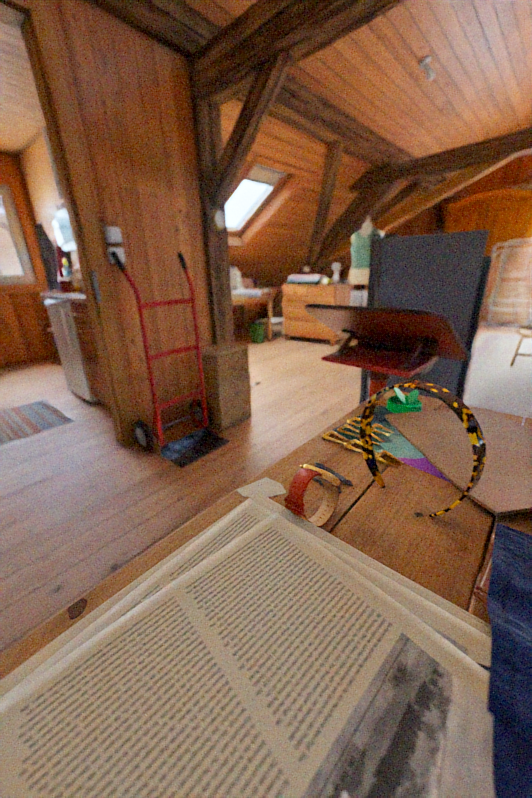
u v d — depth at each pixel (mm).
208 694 201
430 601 252
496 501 377
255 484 437
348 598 254
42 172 3332
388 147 3636
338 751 177
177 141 1871
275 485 434
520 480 421
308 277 4435
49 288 3701
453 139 4235
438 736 183
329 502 383
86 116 1530
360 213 4188
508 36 3023
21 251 3834
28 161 3483
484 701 196
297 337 5112
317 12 1333
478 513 375
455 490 414
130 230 1777
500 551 313
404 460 480
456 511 379
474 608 274
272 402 2650
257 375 3338
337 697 198
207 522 374
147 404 2090
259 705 195
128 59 1614
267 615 243
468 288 1407
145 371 2029
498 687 196
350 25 1398
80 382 2688
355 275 3942
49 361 4163
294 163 3244
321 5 1318
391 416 608
